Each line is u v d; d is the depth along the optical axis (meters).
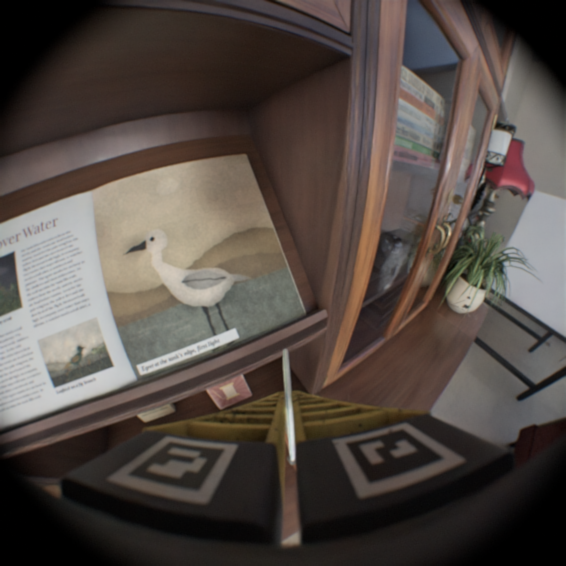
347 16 0.076
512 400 0.898
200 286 0.235
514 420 0.782
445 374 0.496
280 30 0.072
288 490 0.298
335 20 0.076
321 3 0.066
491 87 0.217
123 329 0.190
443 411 0.999
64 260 0.162
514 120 1.239
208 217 0.249
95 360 0.166
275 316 0.267
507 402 0.900
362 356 0.546
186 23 0.055
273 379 0.546
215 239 0.250
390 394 0.478
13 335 0.119
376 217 0.226
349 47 0.092
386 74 0.119
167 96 0.150
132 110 0.157
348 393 0.498
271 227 0.283
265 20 0.064
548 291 0.668
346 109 0.131
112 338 0.183
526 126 1.159
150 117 0.205
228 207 0.262
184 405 0.459
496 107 0.275
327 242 0.233
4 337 0.113
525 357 1.155
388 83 0.126
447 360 0.537
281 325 0.277
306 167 0.213
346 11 0.073
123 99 0.122
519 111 1.145
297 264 0.303
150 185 0.220
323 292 0.278
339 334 0.348
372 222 0.227
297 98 0.172
